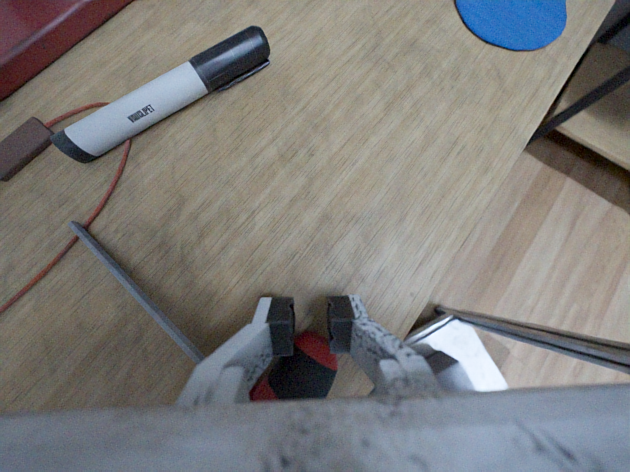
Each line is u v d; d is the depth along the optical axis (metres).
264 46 0.123
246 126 0.125
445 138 0.122
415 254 0.107
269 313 0.076
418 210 0.113
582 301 0.917
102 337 0.100
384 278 0.105
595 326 0.894
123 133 0.115
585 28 0.141
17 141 0.119
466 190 0.115
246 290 0.104
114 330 0.100
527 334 0.504
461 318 0.741
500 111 0.126
